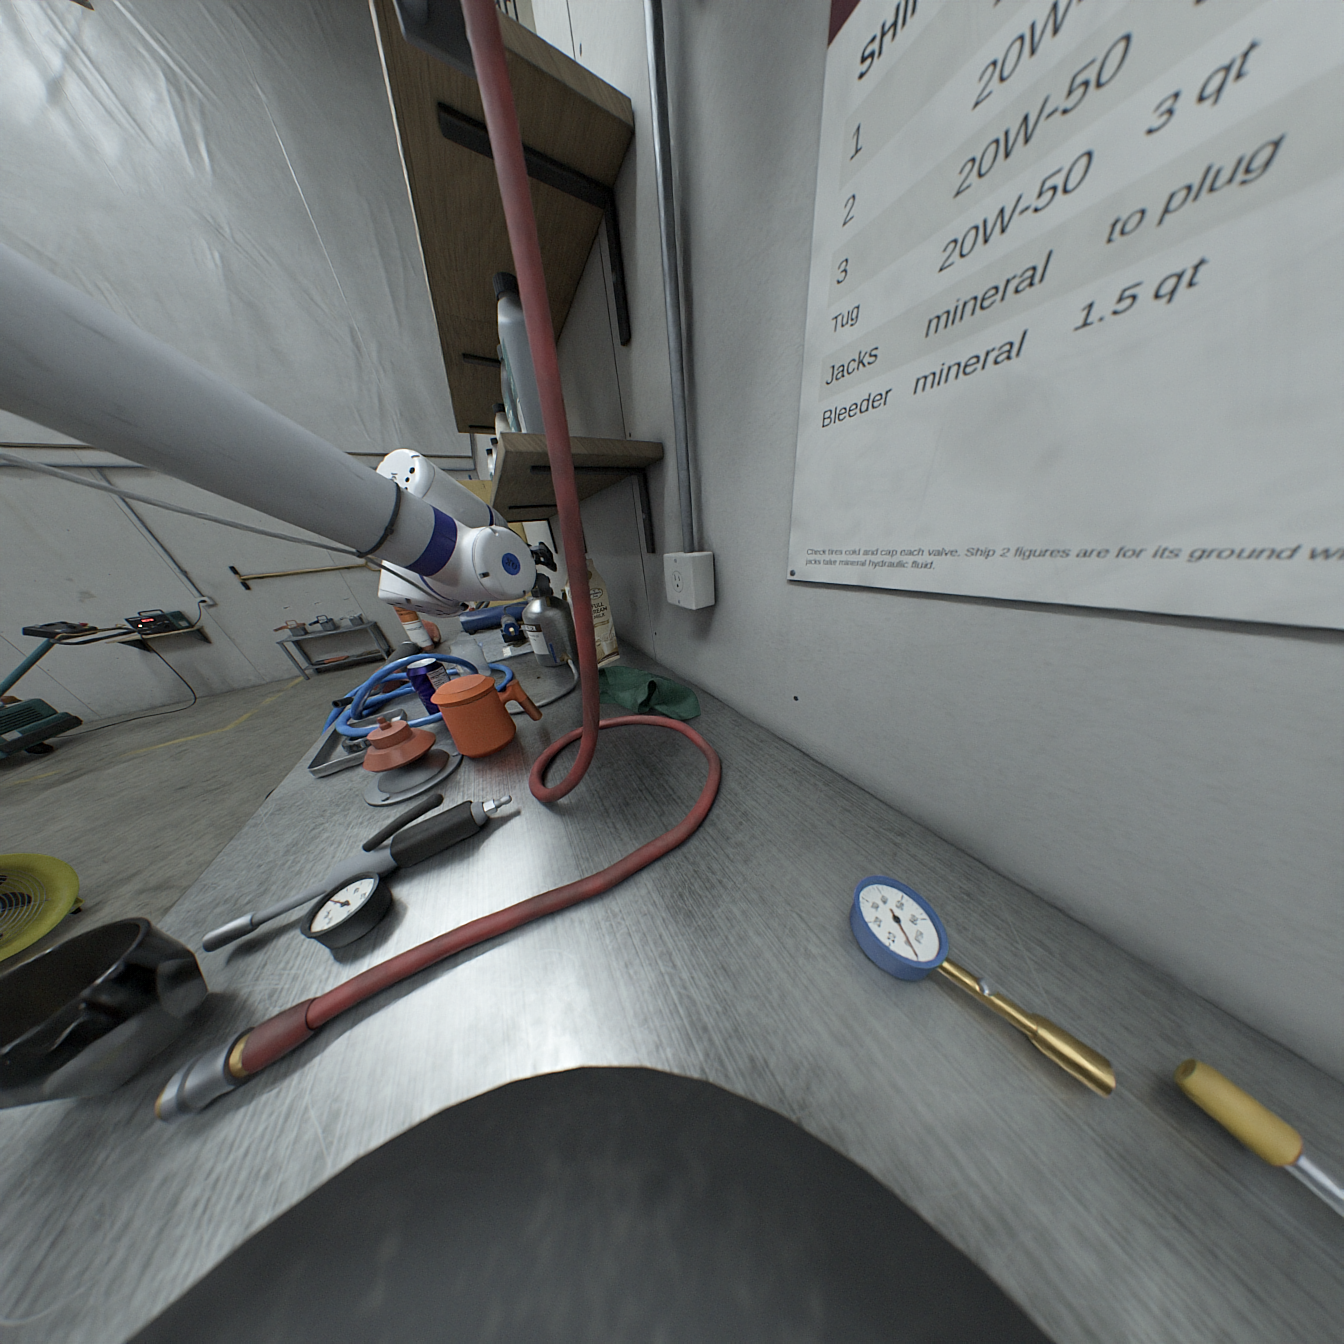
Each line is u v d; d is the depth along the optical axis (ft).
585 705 0.939
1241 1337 0.347
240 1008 0.704
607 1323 0.211
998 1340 0.227
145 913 3.762
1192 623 0.483
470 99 0.945
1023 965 0.654
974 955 0.677
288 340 9.386
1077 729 0.627
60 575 8.513
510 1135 0.318
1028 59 0.442
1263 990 0.531
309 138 8.447
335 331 9.812
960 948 0.691
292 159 8.414
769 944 0.733
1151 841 0.589
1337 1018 0.480
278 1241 0.282
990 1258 0.398
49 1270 0.441
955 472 0.652
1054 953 0.667
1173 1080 0.506
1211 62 0.352
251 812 5.249
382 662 12.656
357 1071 0.600
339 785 1.412
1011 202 0.492
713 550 1.442
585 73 0.953
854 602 0.947
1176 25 0.361
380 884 0.881
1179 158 0.382
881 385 0.710
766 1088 0.541
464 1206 0.264
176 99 7.344
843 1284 0.229
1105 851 0.647
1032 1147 0.466
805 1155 0.313
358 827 1.174
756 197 0.815
